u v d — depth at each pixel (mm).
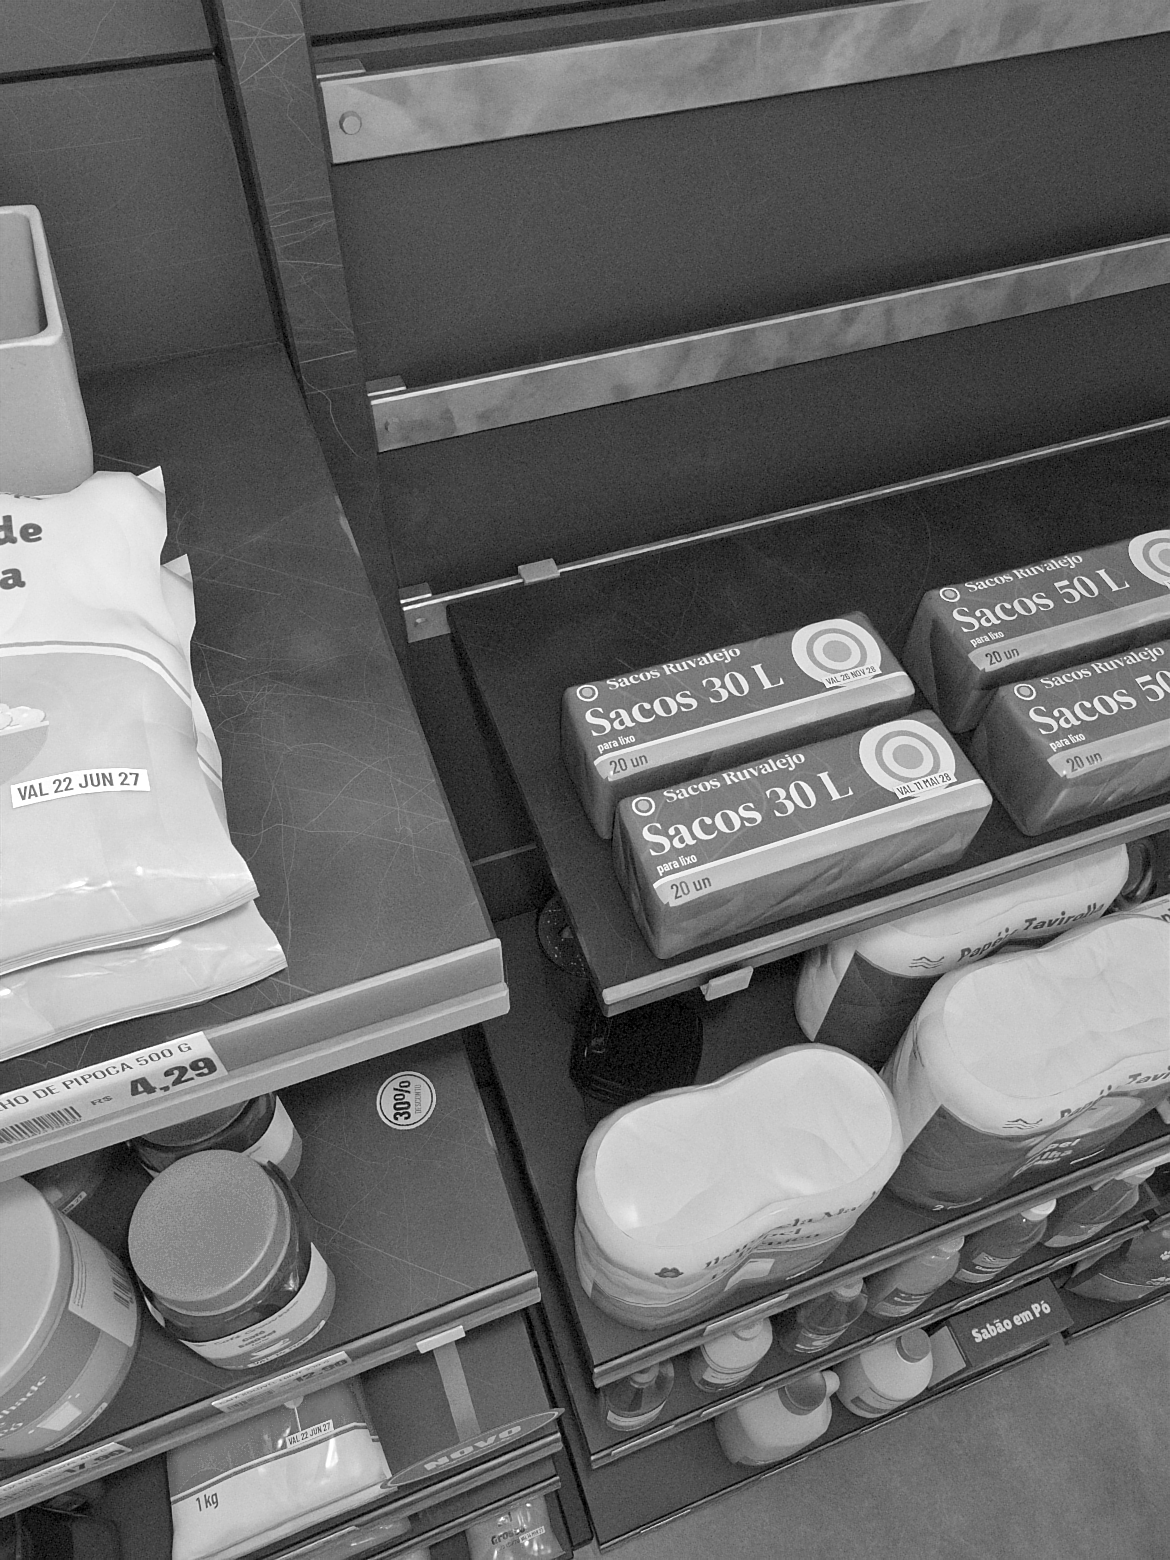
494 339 563
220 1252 488
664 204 539
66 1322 499
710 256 570
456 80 447
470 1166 641
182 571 414
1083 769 533
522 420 584
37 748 285
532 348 574
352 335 506
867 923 553
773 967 1004
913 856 536
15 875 269
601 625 650
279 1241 503
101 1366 543
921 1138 793
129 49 418
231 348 519
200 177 459
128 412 489
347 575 435
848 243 593
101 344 497
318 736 389
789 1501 1562
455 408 564
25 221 416
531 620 651
